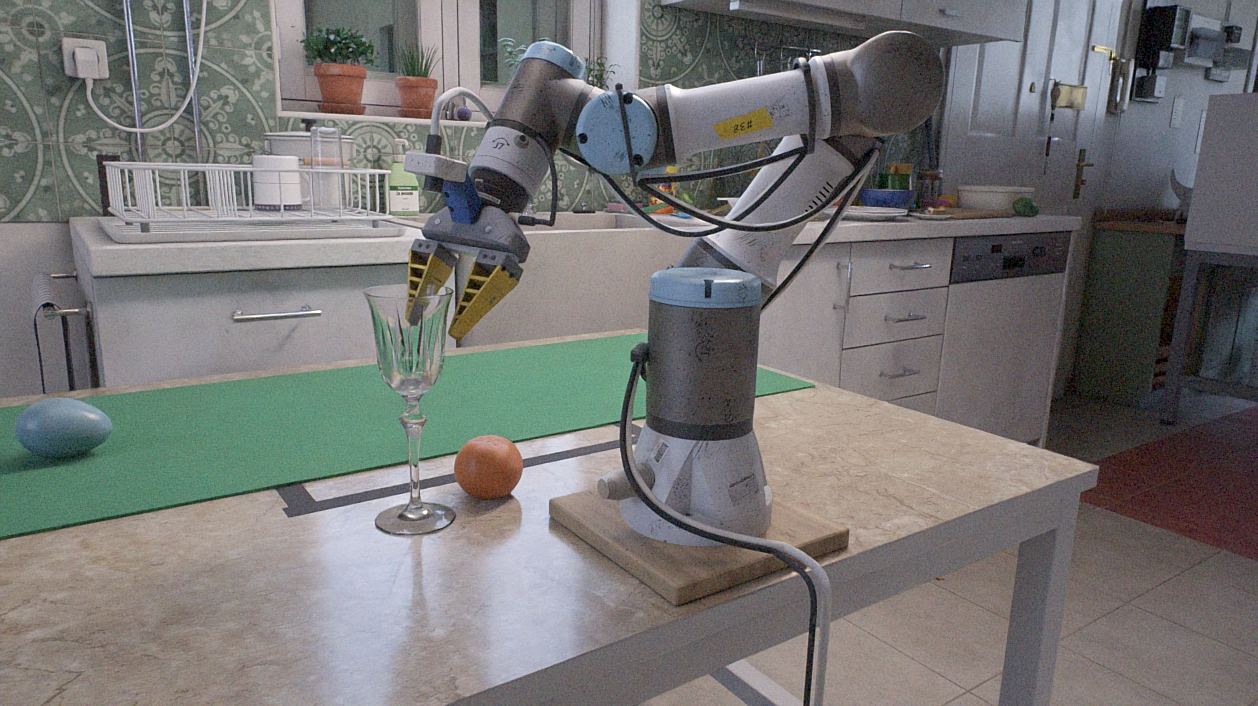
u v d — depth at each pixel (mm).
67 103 1579
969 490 825
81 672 505
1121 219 3949
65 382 1665
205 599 588
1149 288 3692
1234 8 4218
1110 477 2935
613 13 2337
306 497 764
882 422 1037
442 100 677
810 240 1942
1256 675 1802
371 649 533
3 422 940
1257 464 3116
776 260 763
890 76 621
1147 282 3696
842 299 2076
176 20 1652
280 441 900
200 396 1056
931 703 1667
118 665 512
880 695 1686
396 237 1407
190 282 1234
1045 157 3453
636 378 666
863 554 689
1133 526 2534
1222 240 3323
